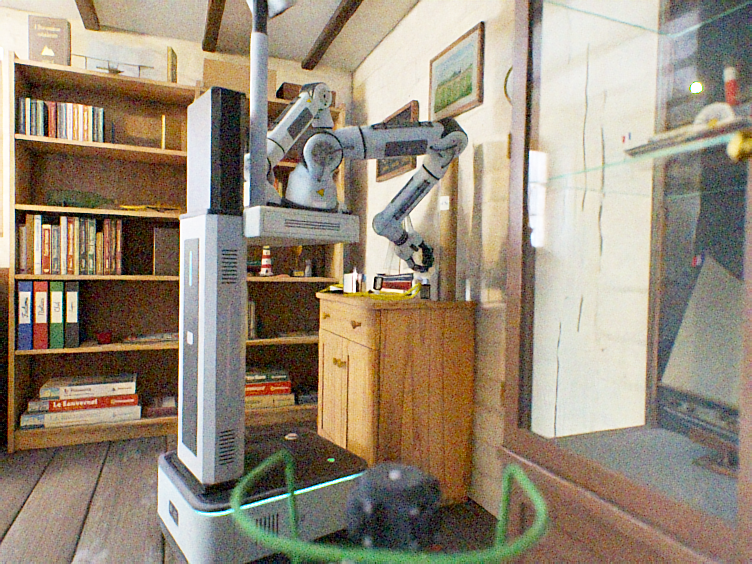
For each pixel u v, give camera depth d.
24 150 2.449
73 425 2.435
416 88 2.401
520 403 0.980
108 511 1.780
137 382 2.783
